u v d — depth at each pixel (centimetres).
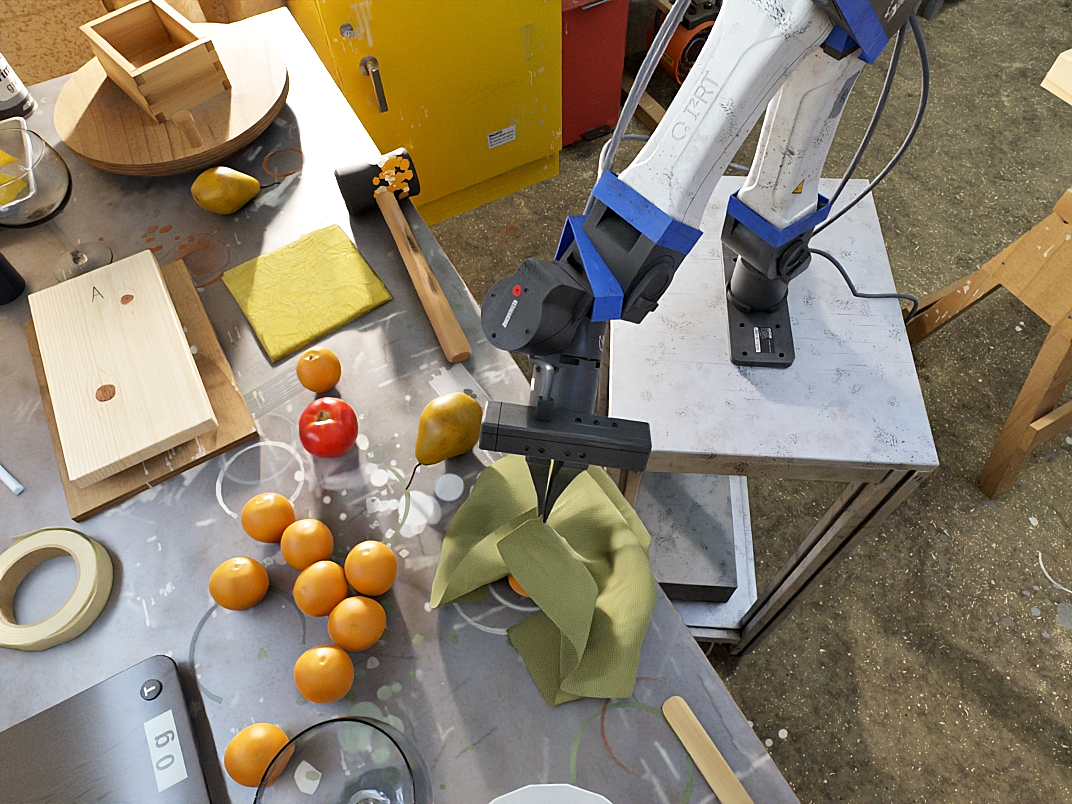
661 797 59.1
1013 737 138.8
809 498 166.6
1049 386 138.2
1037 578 154.8
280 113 109.0
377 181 92.4
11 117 109.3
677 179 52.1
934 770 136.3
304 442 73.1
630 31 252.7
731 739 61.2
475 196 218.1
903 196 217.6
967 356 185.9
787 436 74.4
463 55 177.2
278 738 58.9
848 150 229.4
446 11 166.4
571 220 57.8
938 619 151.0
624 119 53.7
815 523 163.3
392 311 87.6
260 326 86.6
